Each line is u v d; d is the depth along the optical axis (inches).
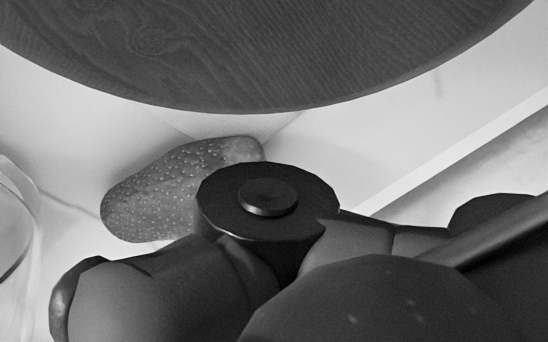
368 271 2.63
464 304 2.57
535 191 13.42
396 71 9.34
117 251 14.22
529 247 2.90
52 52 8.93
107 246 14.13
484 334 2.53
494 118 12.94
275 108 9.57
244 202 3.92
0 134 12.52
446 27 9.02
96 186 13.29
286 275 3.87
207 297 3.66
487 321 2.55
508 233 2.86
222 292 3.69
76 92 12.15
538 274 2.77
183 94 9.34
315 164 13.29
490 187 13.93
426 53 9.21
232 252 3.78
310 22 8.87
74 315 3.64
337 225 3.87
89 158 12.92
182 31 8.84
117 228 12.78
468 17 8.96
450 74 12.37
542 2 11.68
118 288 3.58
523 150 13.81
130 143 12.80
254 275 3.78
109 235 13.97
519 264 2.82
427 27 9.00
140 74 9.14
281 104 9.52
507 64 12.31
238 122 12.63
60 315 3.70
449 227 3.89
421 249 3.82
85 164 12.99
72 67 9.09
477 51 12.14
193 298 3.63
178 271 3.65
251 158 12.21
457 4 8.85
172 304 3.58
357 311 2.52
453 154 13.34
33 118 12.38
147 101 9.53
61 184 13.21
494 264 2.84
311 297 2.60
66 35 8.76
